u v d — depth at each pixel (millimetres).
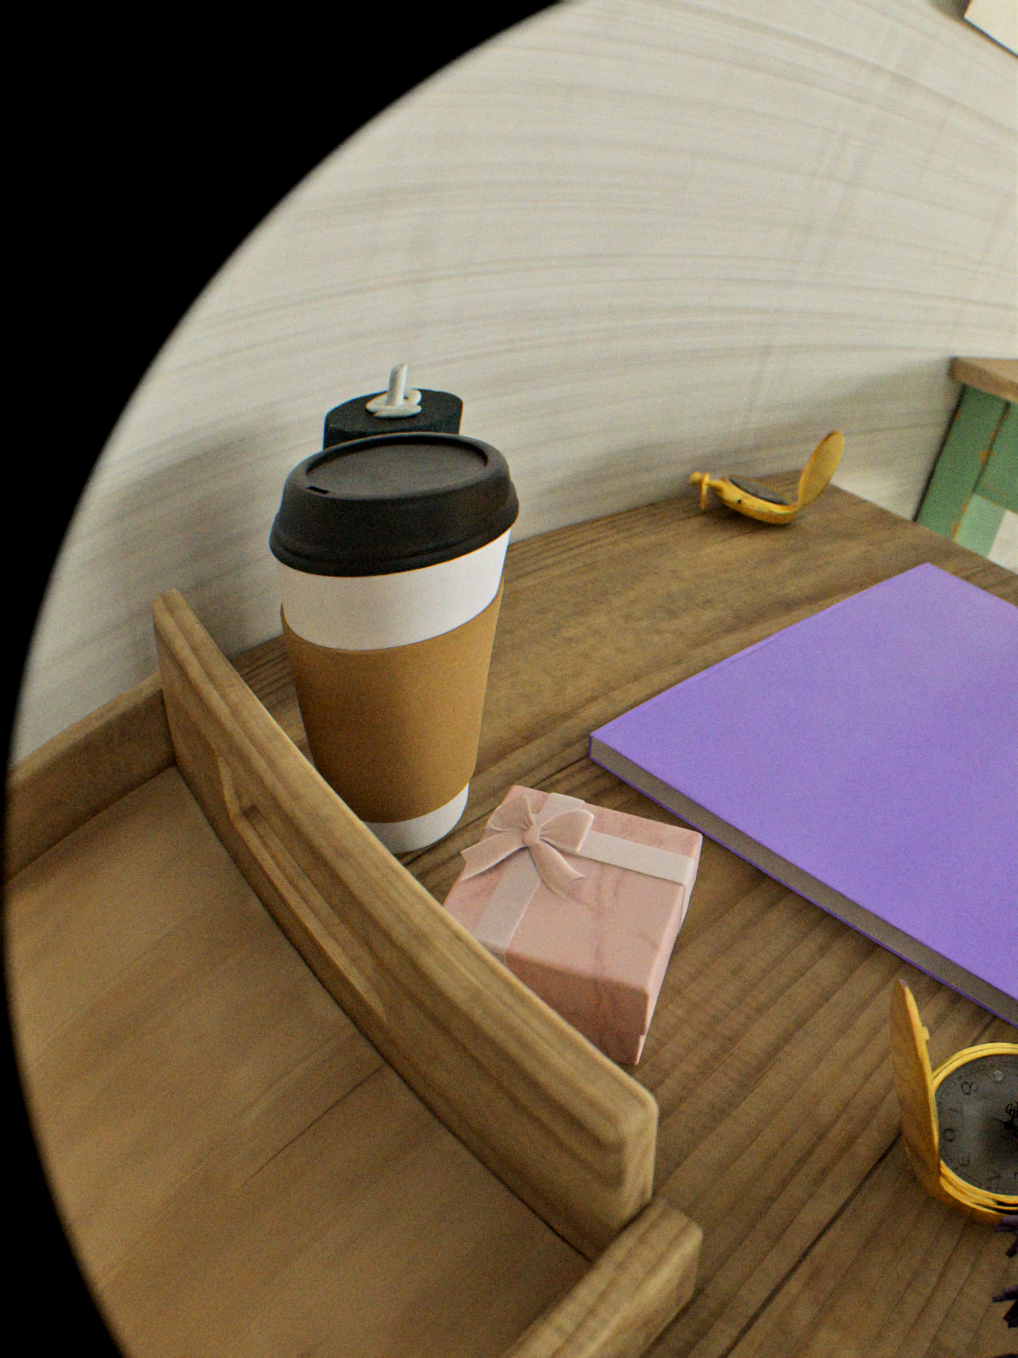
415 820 203
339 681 158
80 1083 113
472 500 155
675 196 282
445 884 210
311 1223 129
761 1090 205
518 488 332
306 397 200
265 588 234
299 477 134
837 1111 209
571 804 203
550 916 179
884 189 387
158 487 161
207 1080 135
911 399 577
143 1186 110
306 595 142
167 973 145
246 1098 138
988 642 388
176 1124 124
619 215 266
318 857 130
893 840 270
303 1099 146
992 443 635
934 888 261
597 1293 124
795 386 459
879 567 434
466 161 184
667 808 260
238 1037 146
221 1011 148
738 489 410
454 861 217
